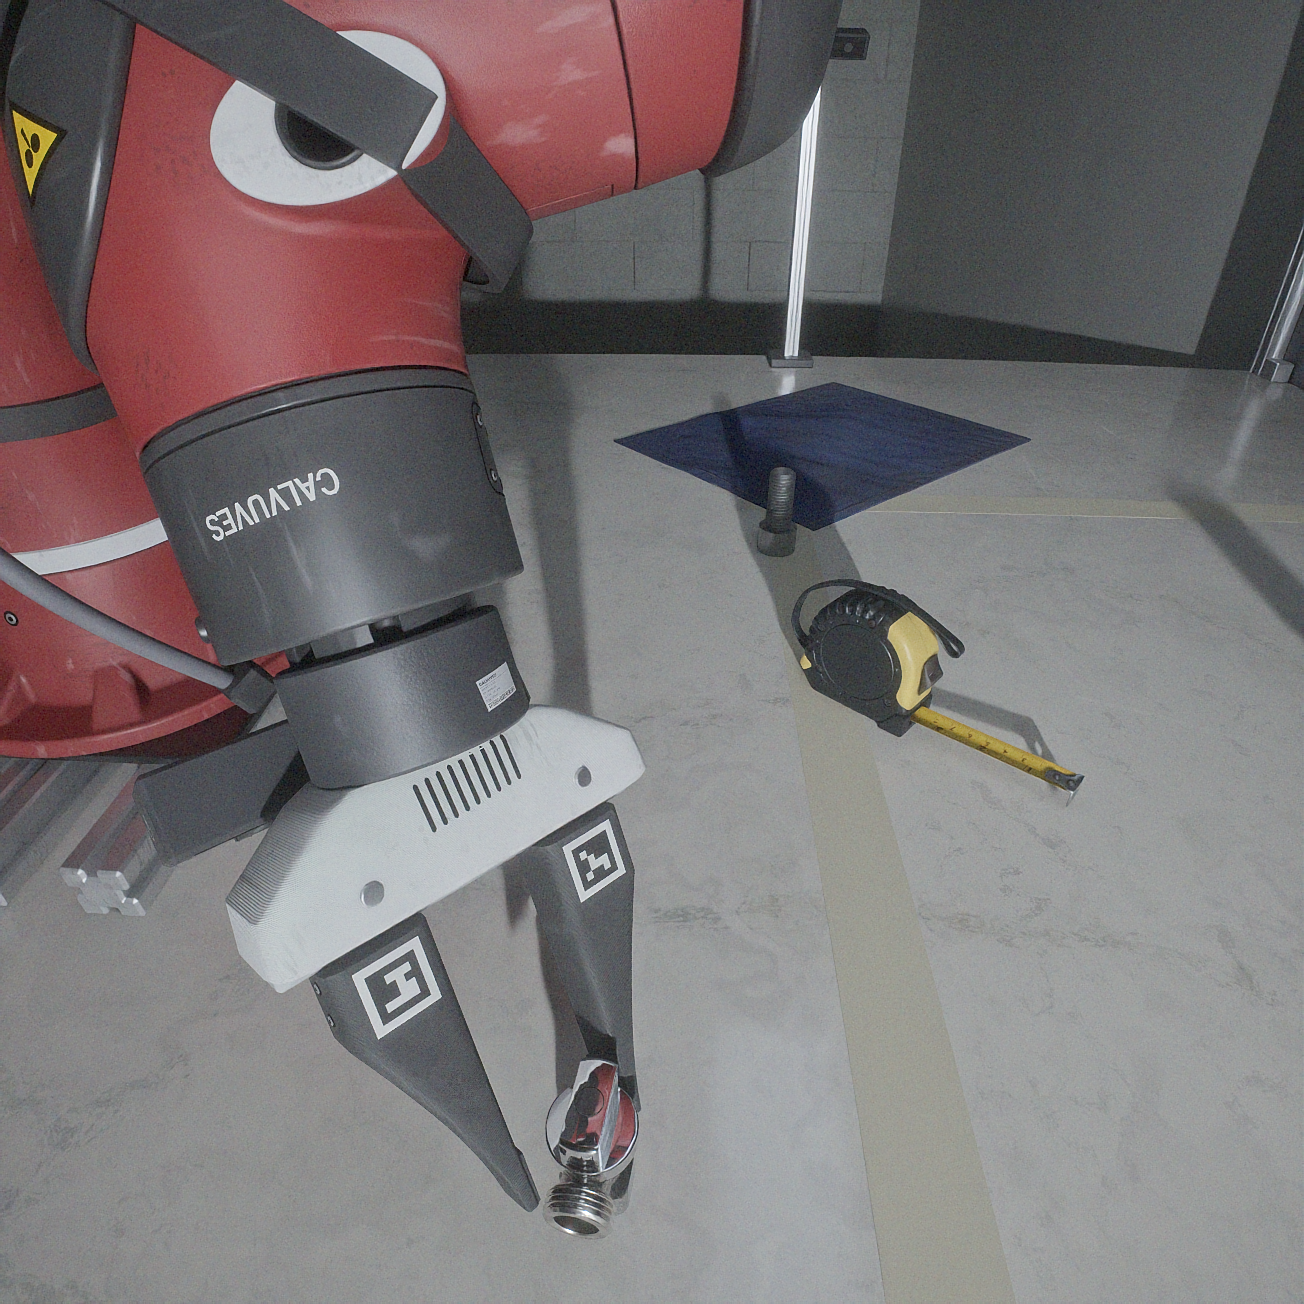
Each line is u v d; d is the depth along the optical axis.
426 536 0.169
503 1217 0.236
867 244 3.252
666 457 0.782
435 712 0.179
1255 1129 0.252
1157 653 0.495
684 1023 0.292
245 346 0.151
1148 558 0.605
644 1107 0.266
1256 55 1.137
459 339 0.190
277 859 0.177
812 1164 0.249
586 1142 0.203
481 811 0.196
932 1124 0.259
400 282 0.166
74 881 0.316
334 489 0.159
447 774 0.191
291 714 0.185
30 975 0.303
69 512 0.338
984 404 0.942
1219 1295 0.213
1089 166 1.657
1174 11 1.331
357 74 0.137
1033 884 0.344
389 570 0.164
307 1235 0.231
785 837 0.369
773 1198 0.241
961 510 0.679
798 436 0.834
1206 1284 0.215
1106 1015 0.290
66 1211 0.233
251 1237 0.230
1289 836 0.363
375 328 0.162
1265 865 0.349
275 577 0.160
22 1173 0.241
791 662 0.488
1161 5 1.367
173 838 0.204
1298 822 0.371
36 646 0.364
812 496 0.699
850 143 3.039
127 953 0.314
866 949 0.317
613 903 0.231
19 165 0.147
